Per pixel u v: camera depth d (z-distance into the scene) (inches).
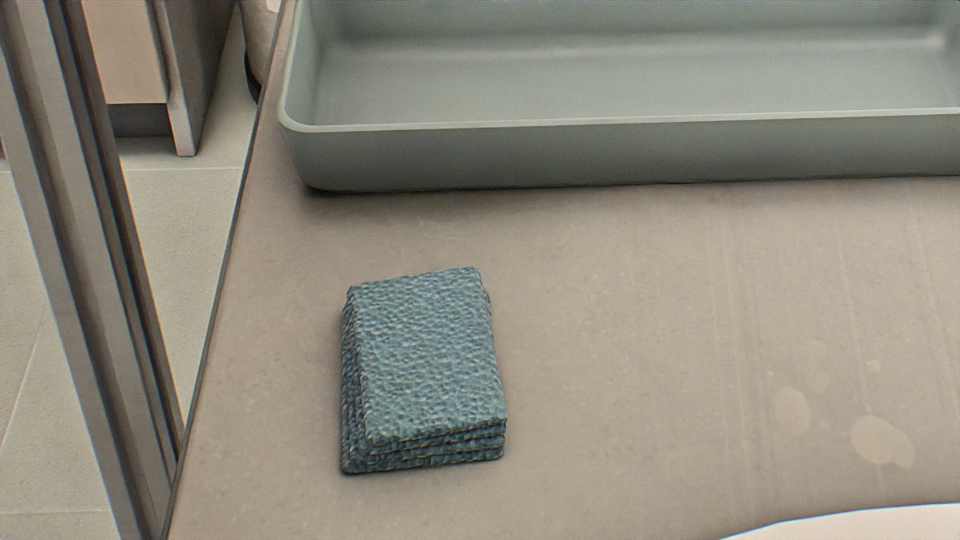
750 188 22.18
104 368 36.75
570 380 19.60
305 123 22.32
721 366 19.78
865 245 21.37
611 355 19.90
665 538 17.91
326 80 23.54
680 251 21.26
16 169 32.71
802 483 18.48
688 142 21.48
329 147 21.19
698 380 19.62
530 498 18.30
